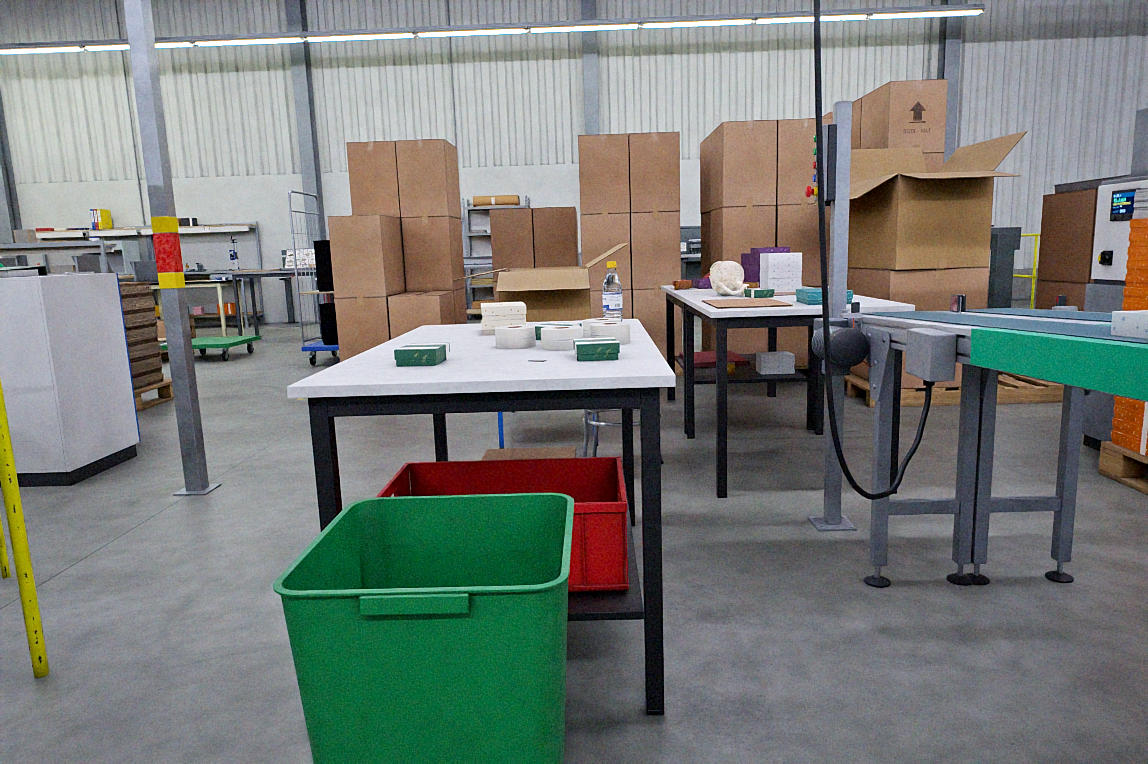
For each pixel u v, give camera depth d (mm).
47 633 2224
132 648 2120
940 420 4447
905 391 4818
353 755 1037
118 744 1697
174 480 3751
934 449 3841
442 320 5829
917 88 5616
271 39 10508
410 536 1356
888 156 5436
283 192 12478
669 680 1874
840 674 1874
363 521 1341
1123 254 3448
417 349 1807
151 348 5823
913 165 5416
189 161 12453
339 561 1233
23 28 12104
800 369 6368
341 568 1239
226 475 3807
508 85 12165
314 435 1636
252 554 2770
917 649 1977
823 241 1652
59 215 12604
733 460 3767
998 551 2573
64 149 12454
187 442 3495
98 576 2620
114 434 4056
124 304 5491
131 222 12604
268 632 2185
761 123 5546
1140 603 2180
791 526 2864
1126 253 3428
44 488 3690
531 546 1354
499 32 10514
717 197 5874
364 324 5790
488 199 11982
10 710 1842
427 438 4434
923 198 4606
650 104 12175
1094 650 1943
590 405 1615
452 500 1346
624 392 1609
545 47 12021
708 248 6396
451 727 1025
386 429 4701
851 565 2502
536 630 991
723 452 3175
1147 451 3102
